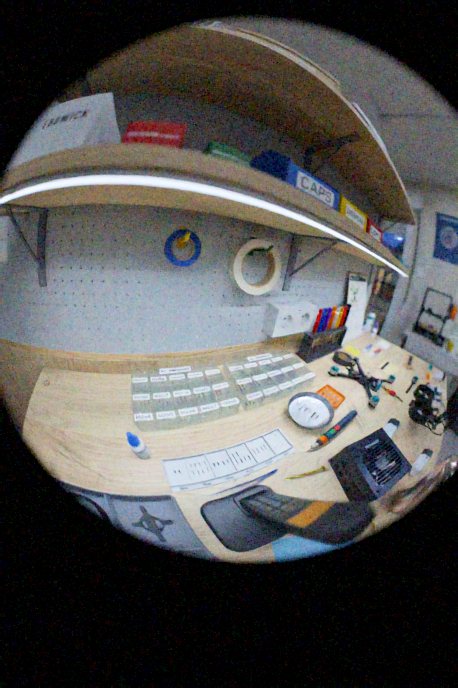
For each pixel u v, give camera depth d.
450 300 0.900
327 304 0.592
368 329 0.763
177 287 0.318
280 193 0.143
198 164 0.102
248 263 0.384
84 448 0.087
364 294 0.706
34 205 0.079
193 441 0.203
